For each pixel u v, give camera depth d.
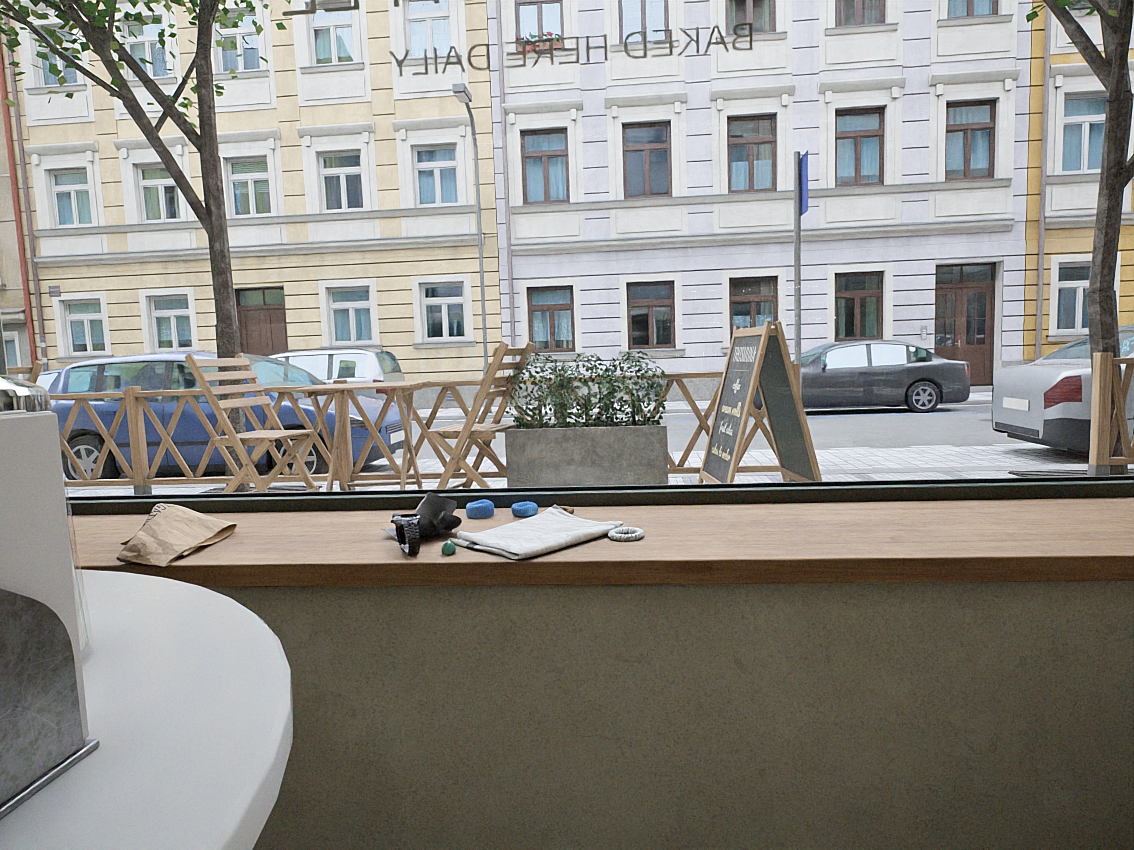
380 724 1.049
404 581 0.989
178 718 0.274
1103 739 0.957
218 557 1.047
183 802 0.221
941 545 0.971
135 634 0.362
